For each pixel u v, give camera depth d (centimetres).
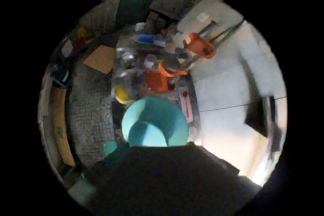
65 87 51.8
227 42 22.4
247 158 19.9
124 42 39.1
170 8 66.2
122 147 8.4
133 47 42.0
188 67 36.8
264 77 9.7
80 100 84.2
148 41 44.6
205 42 16.9
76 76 76.9
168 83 55.0
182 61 67.8
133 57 44.4
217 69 37.9
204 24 27.9
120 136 39.3
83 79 86.5
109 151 98.7
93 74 96.7
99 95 102.4
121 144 39.6
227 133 37.3
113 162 5.1
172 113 10.6
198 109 57.4
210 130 50.7
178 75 46.1
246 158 20.6
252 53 10.8
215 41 29.8
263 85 11.9
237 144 29.5
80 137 77.7
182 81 63.0
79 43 50.6
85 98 89.5
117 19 71.9
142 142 9.3
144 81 49.5
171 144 10.7
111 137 105.1
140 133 9.1
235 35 13.8
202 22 27.7
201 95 55.8
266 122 7.4
